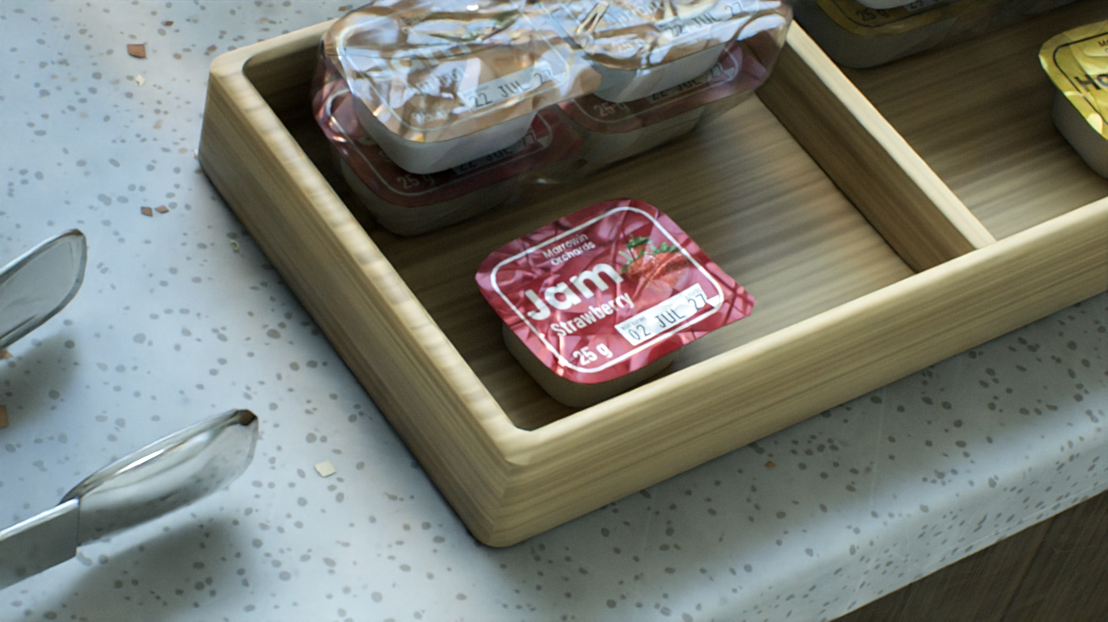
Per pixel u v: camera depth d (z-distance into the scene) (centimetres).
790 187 67.4
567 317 61.0
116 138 65.3
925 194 65.0
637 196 66.3
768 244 66.1
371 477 60.3
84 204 63.8
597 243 62.5
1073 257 65.2
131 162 64.9
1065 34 69.9
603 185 66.3
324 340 62.5
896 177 65.7
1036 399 65.2
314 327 62.7
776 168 67.7
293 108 65.1
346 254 60.2
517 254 61.8
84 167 64.6
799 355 60.8
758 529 61.3
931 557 64.1
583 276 61.8
